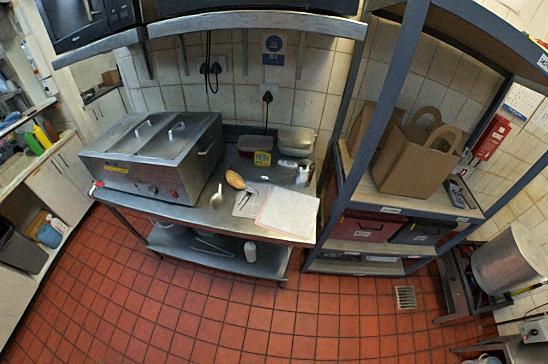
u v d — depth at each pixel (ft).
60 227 3.580
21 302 1.955
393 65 1.034
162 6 0.930
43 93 3.171
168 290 3.713
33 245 2.656
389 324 3.350
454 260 3.152
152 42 2.156
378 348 2.981
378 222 2.685
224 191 2.339
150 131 2.061
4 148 2.982
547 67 0.495
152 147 1.814
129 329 2.869
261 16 0.959
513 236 1.928
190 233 3.968
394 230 2.797
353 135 2.620
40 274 2.724
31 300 2.306
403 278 4.161
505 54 0.891
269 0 0.917
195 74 2.586
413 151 1.676
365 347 3.033
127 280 3.668
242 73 2.516
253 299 3.819
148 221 4.980
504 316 2.263
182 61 2.421
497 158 2.509
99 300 3.119
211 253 3.689
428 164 1.735
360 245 3.157
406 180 1.972
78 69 4.594
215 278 4.084
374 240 3.109
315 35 1.991
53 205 3.249
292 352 3.032
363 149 1.591
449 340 2.776
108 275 3.630
